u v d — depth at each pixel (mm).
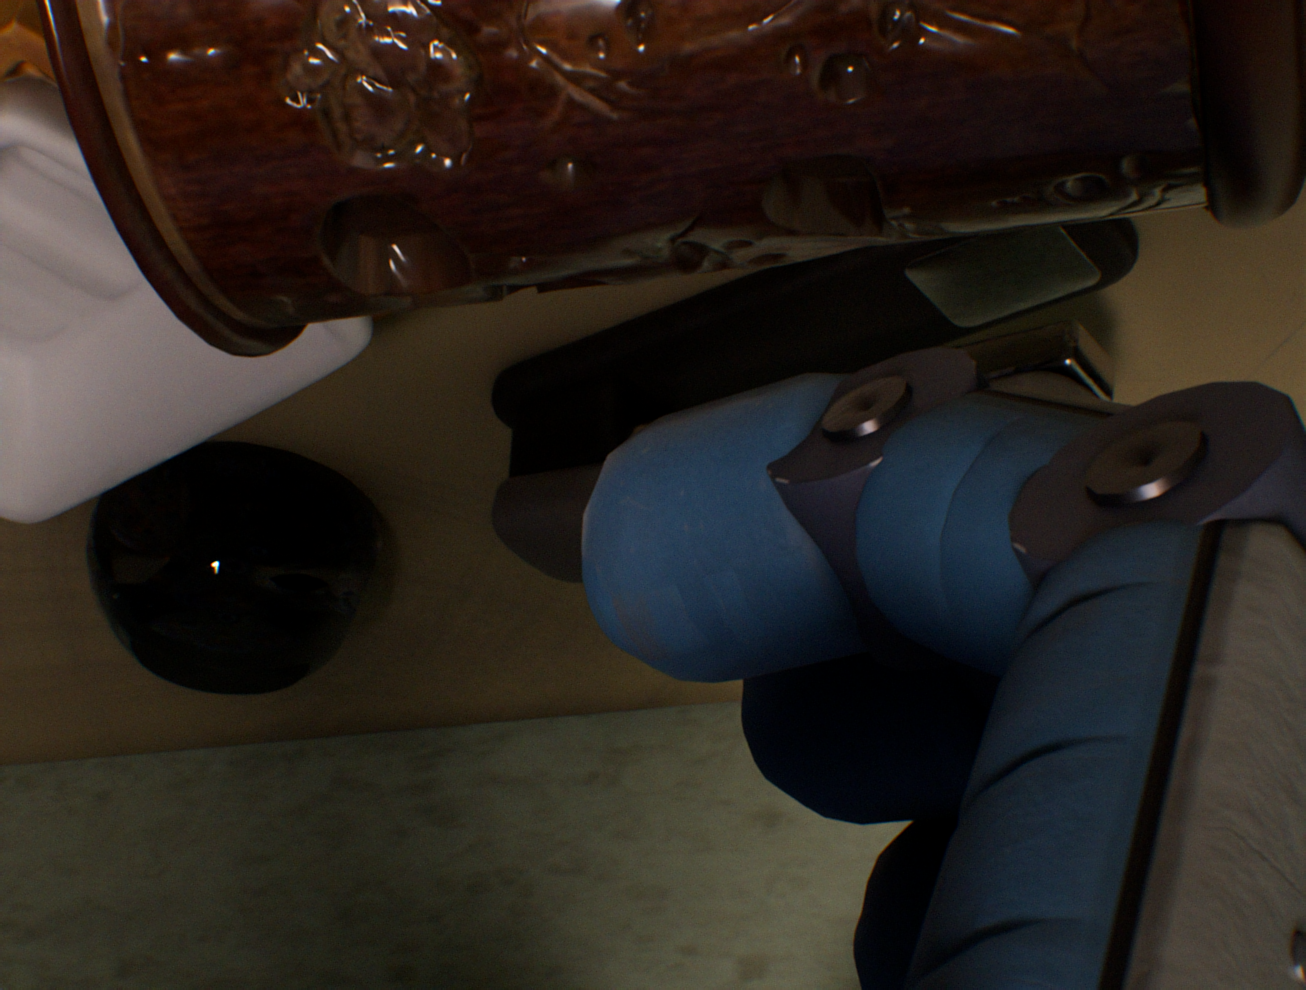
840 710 138
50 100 431
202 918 716
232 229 338
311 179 330
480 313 549
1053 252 508
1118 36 305
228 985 702
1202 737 87
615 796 701
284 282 349
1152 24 303
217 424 498
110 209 331
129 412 512
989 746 93
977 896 83
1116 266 513
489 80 317
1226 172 319
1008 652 110
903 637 124
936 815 141
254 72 321
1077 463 107
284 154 327
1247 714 88
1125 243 507
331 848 716
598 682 695
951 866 88
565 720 718
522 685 698
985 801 89
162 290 344
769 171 325
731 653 130
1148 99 312
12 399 530
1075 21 304
